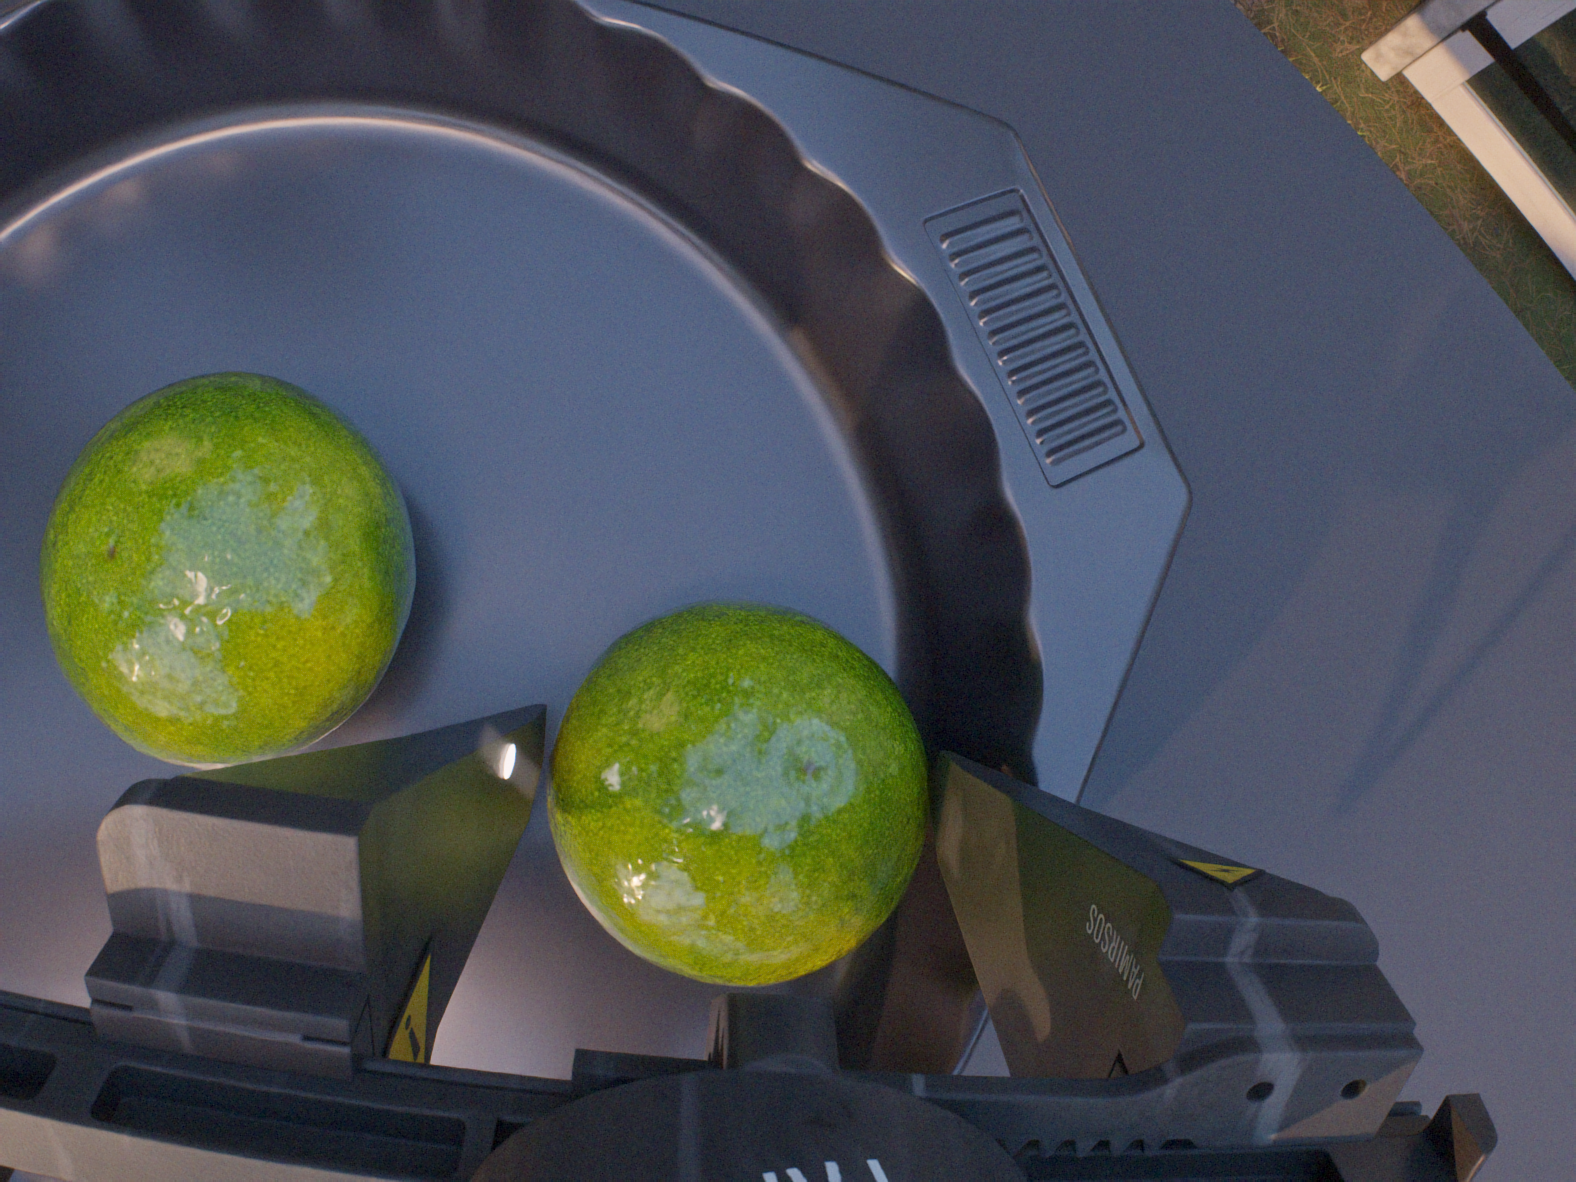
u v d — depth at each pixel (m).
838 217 0.198
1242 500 0.263
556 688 0.215
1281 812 0.261
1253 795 0.259
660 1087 0.088
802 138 0.189
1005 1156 0.098
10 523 0.187
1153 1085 0.111
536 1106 0.109
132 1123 0.097
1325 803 0.264
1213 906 0.121
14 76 0.162
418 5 0.184
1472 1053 0.274
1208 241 0.265
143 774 0.192
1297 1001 0.117
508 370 0.215
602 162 0.218
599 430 0.219
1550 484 0.291
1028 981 0.152
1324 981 0.121
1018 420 0.197
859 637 0.231
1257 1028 0.113
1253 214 0.269
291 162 0.205
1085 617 0.198
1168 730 0.254
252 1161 0.094
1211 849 0.255
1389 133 1.299
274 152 0.204
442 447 0.211
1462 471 0.282
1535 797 0.284
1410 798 0.272
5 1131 0.090
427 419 0.210
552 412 0.217
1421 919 0.271
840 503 0.232
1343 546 0.270
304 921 0.106
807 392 0.231
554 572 0.216
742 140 0.197
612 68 0.193
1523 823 0.282
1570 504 0.293
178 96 0.190
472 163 0.215
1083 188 0.257
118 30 0.168
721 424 0.226
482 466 0.213
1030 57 0.255
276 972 0.106
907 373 0.208
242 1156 0.093
